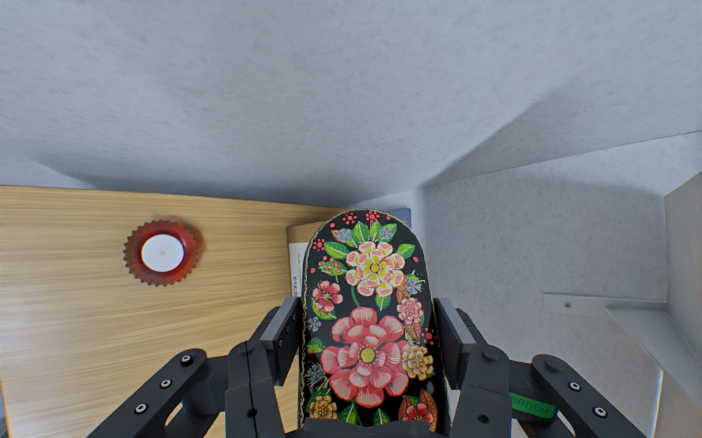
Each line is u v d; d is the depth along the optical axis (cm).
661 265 23.7
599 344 28.1
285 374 9.6
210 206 30.4
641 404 24.2
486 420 5.1
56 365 19.3
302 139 24.4
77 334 20.9
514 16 10.6
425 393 9.3
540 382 6.7
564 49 12.5
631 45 11.4
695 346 13.4
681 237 17.2
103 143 21.0
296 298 11.7
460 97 17.9
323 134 23.6
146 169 29.6
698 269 13.5
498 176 37.8
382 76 15.4
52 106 14.1
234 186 41.4
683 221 16.5
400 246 12.1
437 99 18.1
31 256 18.7
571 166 30.5
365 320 10.6
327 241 12.4
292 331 10.6
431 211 47.2
